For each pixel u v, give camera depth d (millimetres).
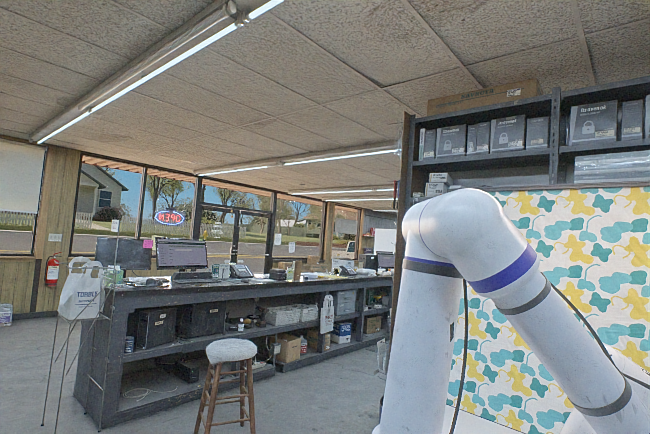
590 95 1958
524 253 597
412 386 717
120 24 2022
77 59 2501
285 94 2845
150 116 3670
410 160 2516
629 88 1845
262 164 5447
